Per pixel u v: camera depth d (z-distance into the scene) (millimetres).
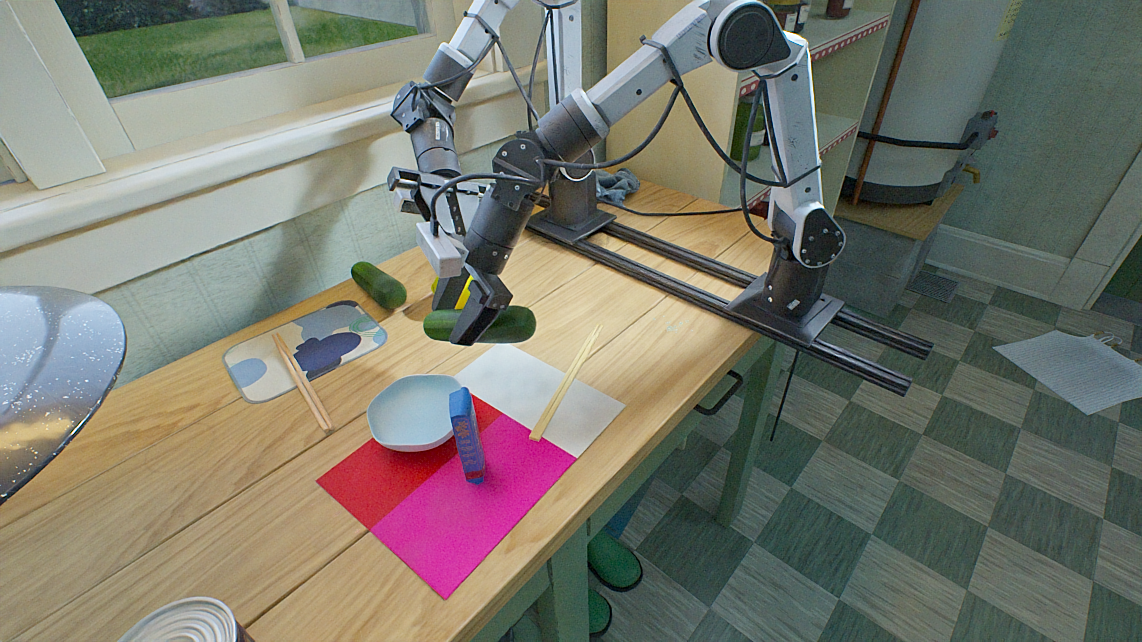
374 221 962
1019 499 1551
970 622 1297
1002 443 1706
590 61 1206
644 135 1239
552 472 608
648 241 971
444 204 724
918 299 2306
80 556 547
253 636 483
